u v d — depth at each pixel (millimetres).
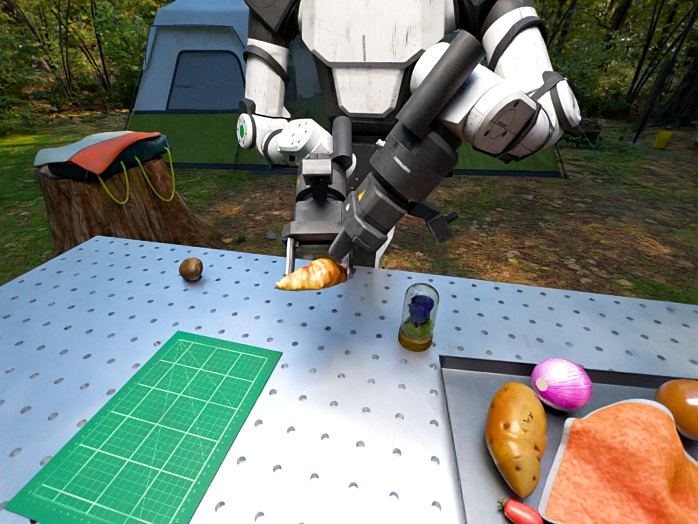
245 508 372
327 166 441
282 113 772
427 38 569
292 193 3485
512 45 534
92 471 402
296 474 403
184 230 2061
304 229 488
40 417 466
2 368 539
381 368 543
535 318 652
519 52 528
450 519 364
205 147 4226
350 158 531
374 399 493
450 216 431
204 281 755
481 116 318
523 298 707
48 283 745
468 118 330
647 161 4706
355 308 675
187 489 386
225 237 2609
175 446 429
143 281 754
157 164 1851
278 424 459
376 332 616
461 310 672
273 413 473
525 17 523
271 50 676
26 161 4532
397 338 603
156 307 675
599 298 709
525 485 360
